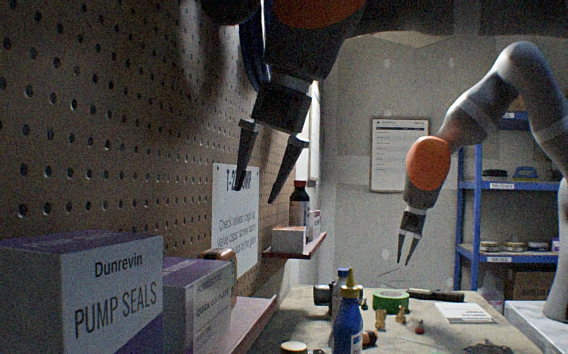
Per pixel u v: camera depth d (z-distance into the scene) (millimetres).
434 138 1220
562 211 1187
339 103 2782
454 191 2651
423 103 2694
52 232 289
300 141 613
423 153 1211
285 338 1043
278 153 1147
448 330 1104
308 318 1216
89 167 333
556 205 2539
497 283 2590
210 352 368
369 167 2741
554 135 1111
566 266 1122
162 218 471
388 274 2706
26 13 248
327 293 1238
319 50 574
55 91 286
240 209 788
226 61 681
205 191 606
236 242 766
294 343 598
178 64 499
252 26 628
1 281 200
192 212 559
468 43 2653
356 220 2747
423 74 2698
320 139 2627
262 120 614
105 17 342
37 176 272
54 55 282
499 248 2381
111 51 356
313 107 2059
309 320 1197
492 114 1156
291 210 1137
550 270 2201
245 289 838
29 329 195
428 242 2670
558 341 940
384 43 2742
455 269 2607
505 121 2279
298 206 1128
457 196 2627
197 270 378
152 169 445
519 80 1105
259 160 932
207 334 361
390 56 2734
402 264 2693
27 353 196
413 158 1233
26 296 196
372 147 2727
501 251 2257
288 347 582
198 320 340
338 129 2779
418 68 2704
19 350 197
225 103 684
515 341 993
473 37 2648
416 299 1442
